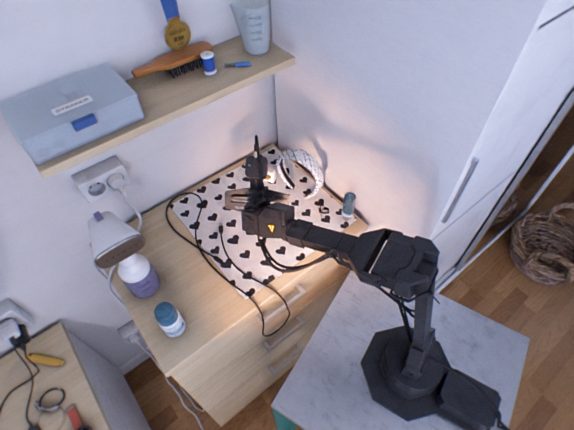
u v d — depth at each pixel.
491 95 0.600
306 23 0.857
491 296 1.798
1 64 0.671
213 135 1.096
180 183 1.131
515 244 1.803
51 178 0.863
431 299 0.650
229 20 0.902
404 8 0.642
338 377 0.895
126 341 1.388
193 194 1.126
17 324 1.005
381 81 0.768
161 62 0.806
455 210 1.061
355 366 0.909
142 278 0.868
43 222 0.919
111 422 1.036
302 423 0.837
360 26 0.738
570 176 2.258
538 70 0.752
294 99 1.059
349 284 1.041
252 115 1.146
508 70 0.560
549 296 1.794
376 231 0.651
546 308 1.757
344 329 0.965
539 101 0.907
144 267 0.866
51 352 1.083
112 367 1.435
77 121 0.657
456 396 0.816
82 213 0.975
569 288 1.817
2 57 0.666
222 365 1.029
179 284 0.948
